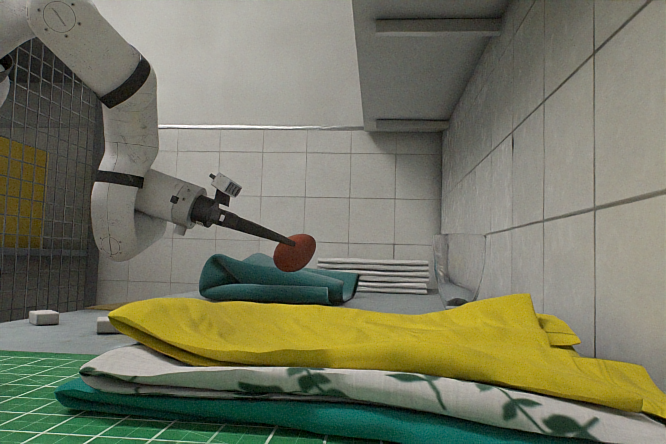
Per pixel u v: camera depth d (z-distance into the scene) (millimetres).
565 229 559
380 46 1024
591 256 490
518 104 763
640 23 408
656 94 381
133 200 822
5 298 1786
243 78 1772
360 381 236
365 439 236
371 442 233
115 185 814
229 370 244
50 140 1812
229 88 1774
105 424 246
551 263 602
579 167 525
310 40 1761
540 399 229
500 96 880
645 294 390
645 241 392
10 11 728
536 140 671
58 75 1749
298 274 965
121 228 825
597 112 484
